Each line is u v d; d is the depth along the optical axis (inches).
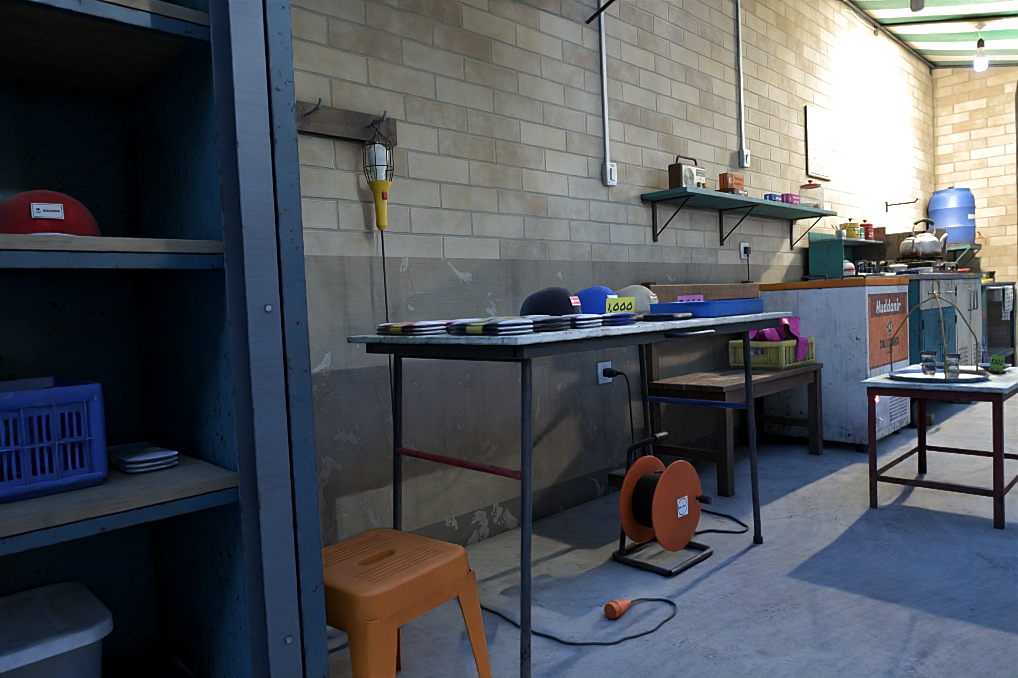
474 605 51.03
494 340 51.43
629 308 69.90
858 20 188.46
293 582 40.78
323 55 74.43
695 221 128.39
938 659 56.65
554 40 100.71
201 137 48.85
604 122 108.51
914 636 60.59
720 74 134.97
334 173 75.39
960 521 89.57
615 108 111.07
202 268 44.71
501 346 53.16
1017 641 58.87
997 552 78.64
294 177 40.89
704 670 56.70
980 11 173.38
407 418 82.30
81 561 57.42
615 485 84.54
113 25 44.12
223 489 45.87
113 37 45.98
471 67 89.38
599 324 60.25
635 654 59.79
